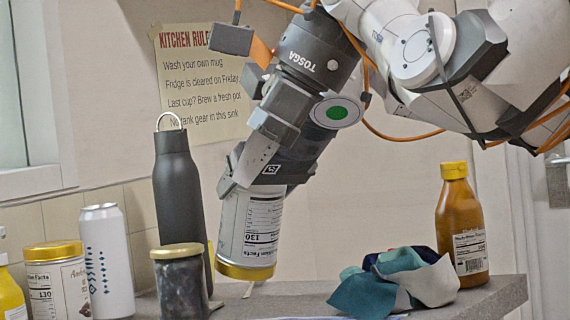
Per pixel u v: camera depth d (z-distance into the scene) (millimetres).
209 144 2201
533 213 2332
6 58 1875
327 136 1536
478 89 1129
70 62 1885
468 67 1084
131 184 1984
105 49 1963
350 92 1446
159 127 2075
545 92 1119
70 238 1844
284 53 1355
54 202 1819
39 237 1784
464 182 1691
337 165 2449
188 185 1834
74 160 1872
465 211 1685
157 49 2083
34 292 1655
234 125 2274
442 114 1161
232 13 2297
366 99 1447
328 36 1340
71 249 1653
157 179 1837
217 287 1965
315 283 1894
